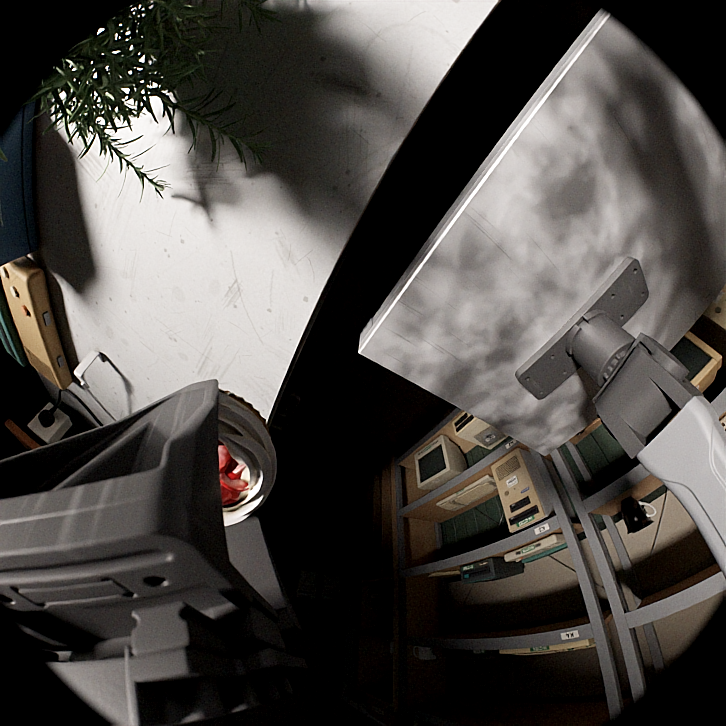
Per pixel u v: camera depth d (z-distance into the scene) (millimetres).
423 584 1219
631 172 110
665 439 93
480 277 198
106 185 131
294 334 234
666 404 98
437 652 893
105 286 198
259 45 83
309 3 64
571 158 121
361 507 2712
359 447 1903
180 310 220
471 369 262
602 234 153
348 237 177
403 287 214
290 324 227
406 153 752
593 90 79
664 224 126
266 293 208
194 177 142
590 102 87
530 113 110
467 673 721
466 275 199
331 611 1851
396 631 938
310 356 1381
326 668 1384
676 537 364
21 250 123
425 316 227
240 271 195
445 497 1267
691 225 112
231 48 81
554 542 616
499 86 424
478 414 307
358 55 92
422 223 660
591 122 97
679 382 87
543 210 154
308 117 121
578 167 124
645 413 112
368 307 315
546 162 129
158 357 261
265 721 818
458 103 602
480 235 176
